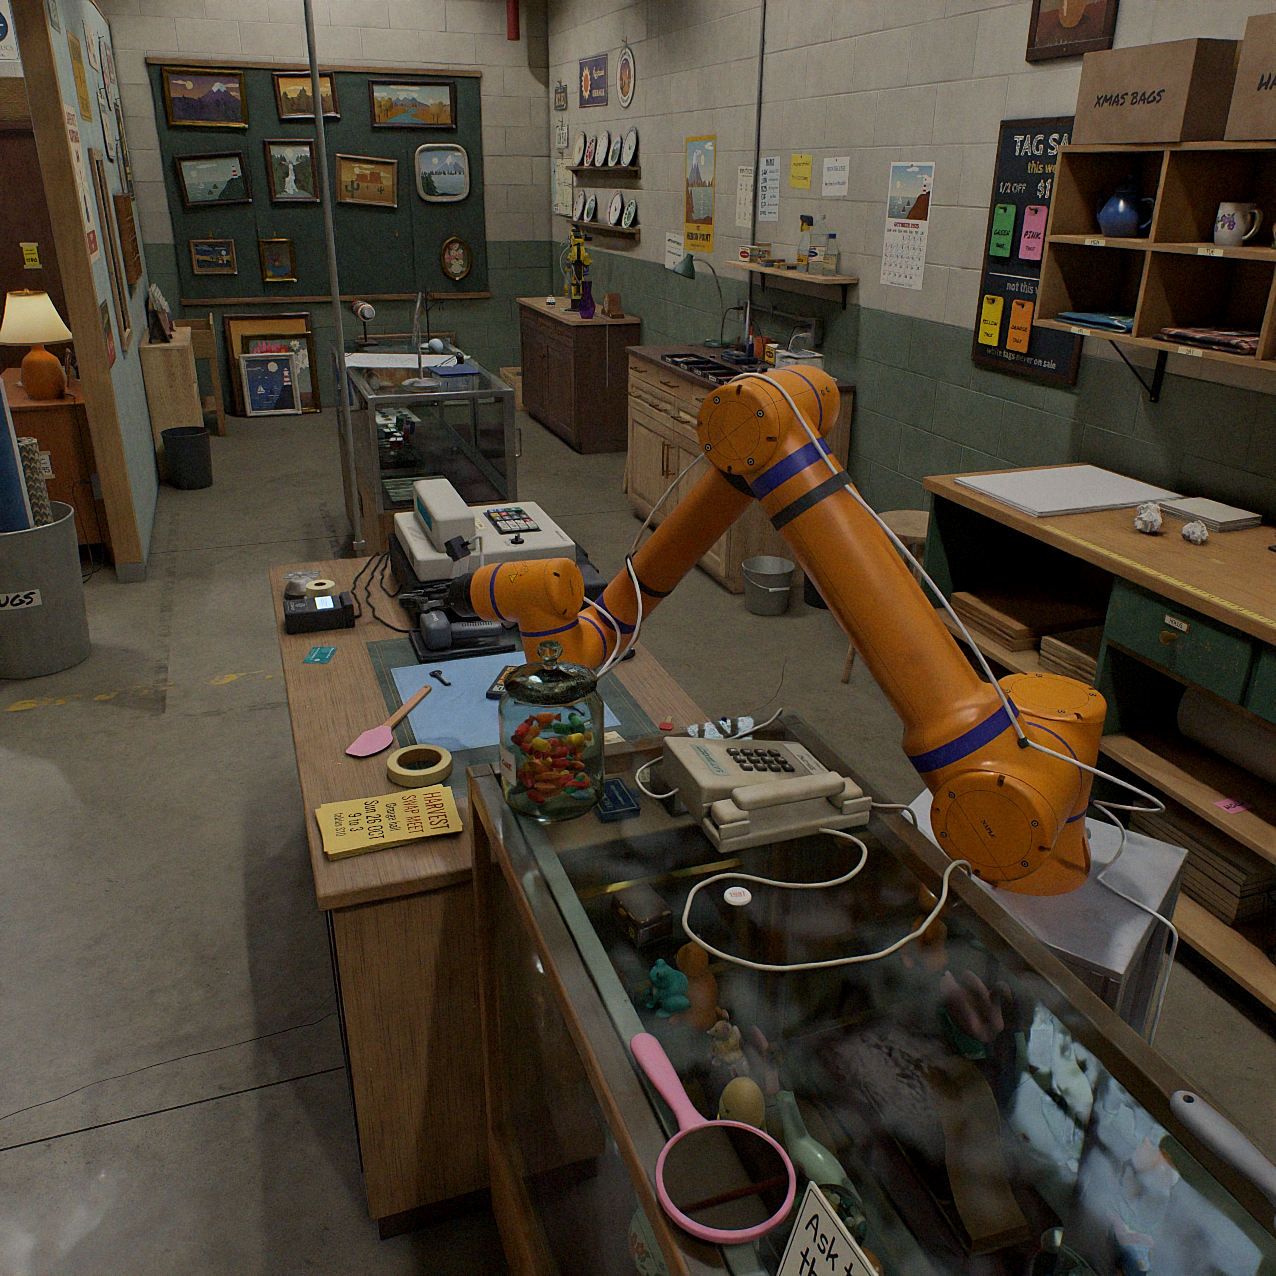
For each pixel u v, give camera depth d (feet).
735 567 15.894
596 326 22.942
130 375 18.345
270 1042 7.722
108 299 16.477
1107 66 9.219
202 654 13.855
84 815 10.391
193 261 25.862
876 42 13.972
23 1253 6.203
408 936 5.536
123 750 11.556
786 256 16.891
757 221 17.650
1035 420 12.055
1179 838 8.869
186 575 16.527
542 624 5.845
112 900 9.194
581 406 23.478
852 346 15.419
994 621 10.461
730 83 17.938
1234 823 7.944
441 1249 6.256
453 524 8.123
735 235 18.462
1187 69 8.441
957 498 10.278
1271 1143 7.013
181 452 20.559
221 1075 7.436
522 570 5.861
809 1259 2.576
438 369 14.874
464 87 26.528
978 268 12.642
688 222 20.219
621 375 23.526
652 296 22.398
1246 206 8.583
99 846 9.921
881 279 14.525
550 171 27.976
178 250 25.734
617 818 5.820
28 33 13.419
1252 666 7.510
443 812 5.808
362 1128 5.893
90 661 13.621
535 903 4.148
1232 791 8.359
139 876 9.509
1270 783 8.340
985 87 12.145
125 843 9.970
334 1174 6.715
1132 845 5.719
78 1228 6.353
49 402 15.815
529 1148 5.651
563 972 3.792
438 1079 5.947
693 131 19.525
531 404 26.820
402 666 7.606
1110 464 11.089
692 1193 2.899
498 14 26.241
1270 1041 7.843
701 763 4.676
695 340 20.605
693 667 13.663
